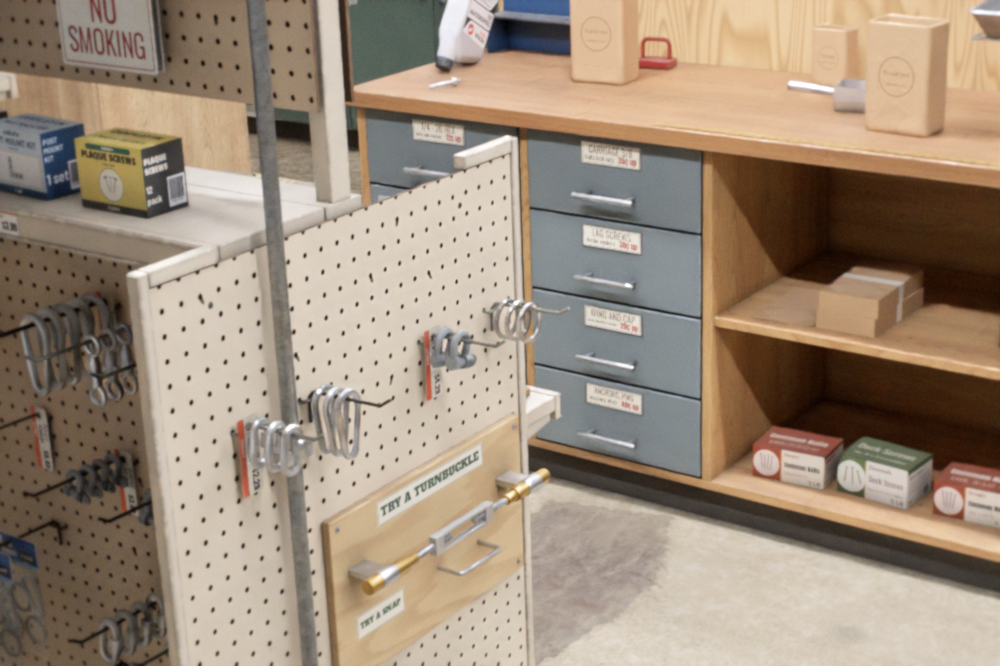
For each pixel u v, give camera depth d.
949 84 3.857
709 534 3.831
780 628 3.435
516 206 2.102
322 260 1.830
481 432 2.117
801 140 3.431
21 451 2.282
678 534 3.836
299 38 1.782
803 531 3.772
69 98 4.690
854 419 4.126
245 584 1.818
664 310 3.757
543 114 3.746
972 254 3.916
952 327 3.596
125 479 2.126
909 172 3.292
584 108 3.776
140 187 1.801
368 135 4.101
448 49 4.182
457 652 2.169
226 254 1.723
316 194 1.854
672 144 3.579
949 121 3.544
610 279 3.816
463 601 2.137
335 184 1.843
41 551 2.324
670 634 3.429
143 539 2.186
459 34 4.180
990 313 3.668
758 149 3.466
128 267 2.054
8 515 2.344
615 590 3.606
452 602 2.117
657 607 3.532
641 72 4.118
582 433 3.938
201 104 4.963
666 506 3.971
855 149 3.351
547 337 3.968
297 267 1.799
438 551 1.990
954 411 4.059
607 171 3.735
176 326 1.670
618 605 3.546
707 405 3.771
